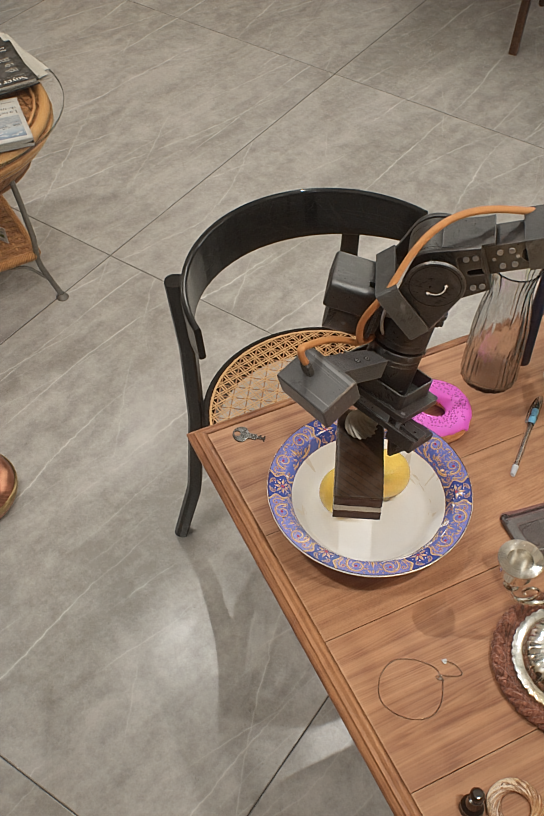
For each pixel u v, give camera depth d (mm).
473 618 1117
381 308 923
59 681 1860
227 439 1290
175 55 3428
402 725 1031
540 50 3484
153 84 3298
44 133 2260
